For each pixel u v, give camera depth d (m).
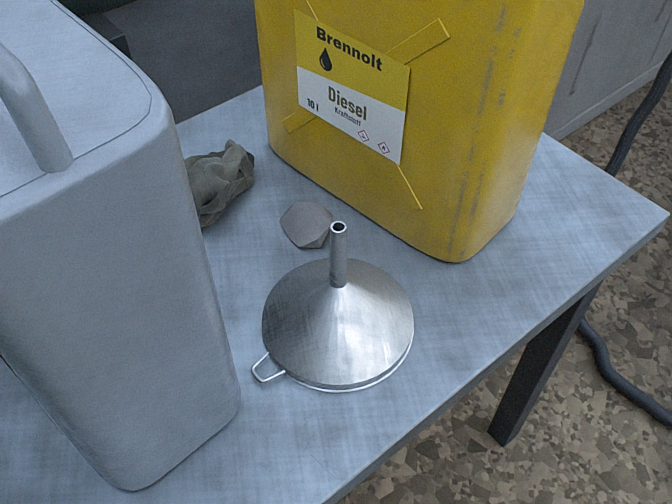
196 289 0.383
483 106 0.482
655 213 0.681
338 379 0.538
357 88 0.557
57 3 0.362
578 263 0.637
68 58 0.327
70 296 0.311
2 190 0.267
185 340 0.405
